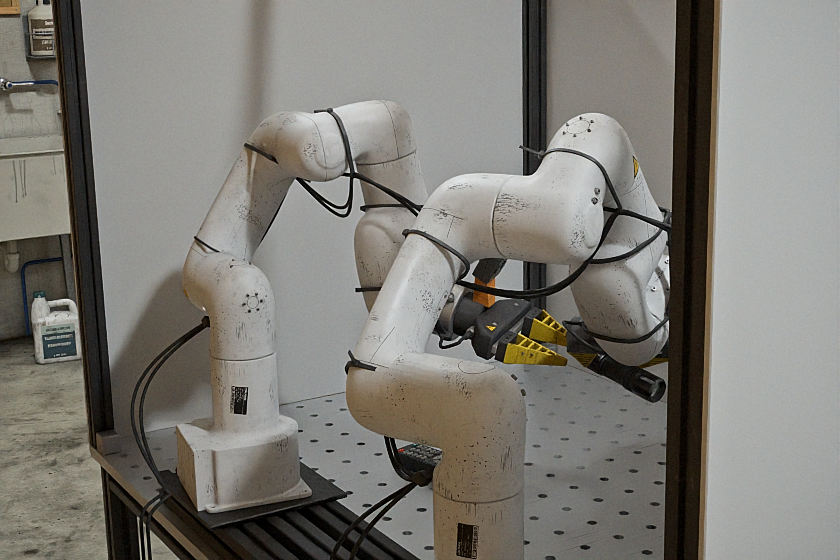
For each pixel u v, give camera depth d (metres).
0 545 3.406
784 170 0.717
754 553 0.762
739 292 0.716
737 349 0.723
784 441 0.758
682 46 0.699
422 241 1.186
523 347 1.543
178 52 1.833
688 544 0.751
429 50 2.051
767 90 0.699
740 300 0.717
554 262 1.168
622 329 1.296
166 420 1.927
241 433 1.521
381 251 1.542
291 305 2.003
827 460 0.782
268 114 1.924
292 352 2.020
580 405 1.993
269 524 1.489
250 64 1.894
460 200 1.192
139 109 1.818
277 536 1.473
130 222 1.842
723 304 0.711
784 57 0.701
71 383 4.804
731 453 0.736
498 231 1.171
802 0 0.700
